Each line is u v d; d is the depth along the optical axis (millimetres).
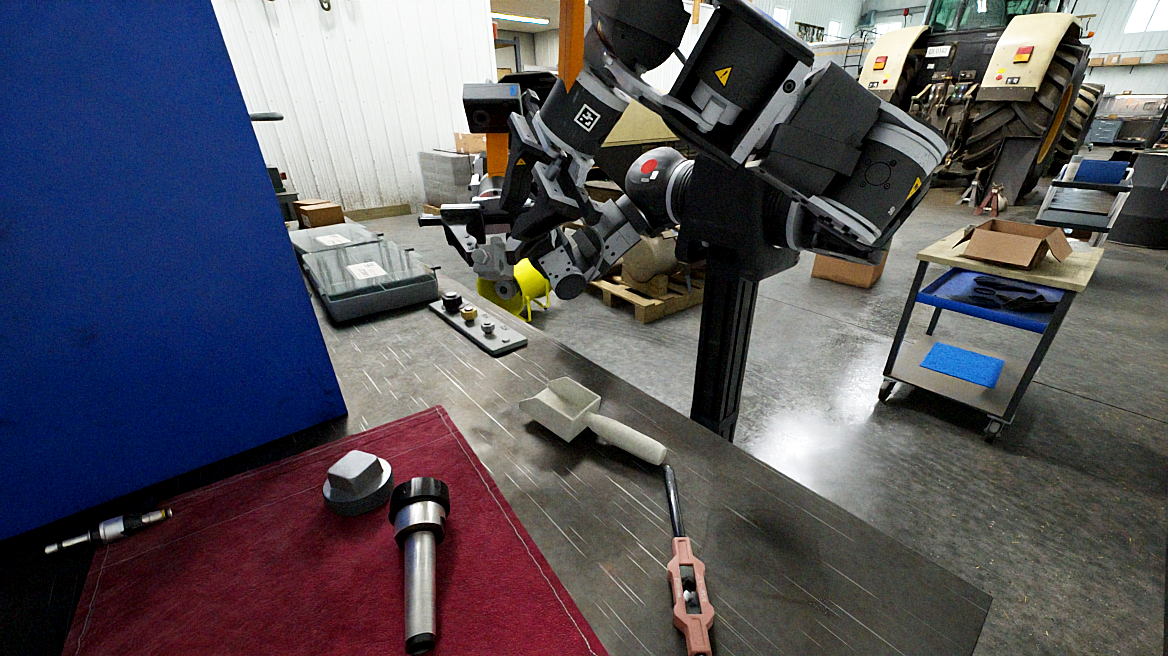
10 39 315
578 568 378
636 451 482
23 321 364
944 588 362
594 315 3138
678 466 485
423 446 510
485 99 522
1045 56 6099
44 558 386
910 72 7640
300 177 5158
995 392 2047
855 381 2387
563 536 406
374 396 601
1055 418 2104
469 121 544
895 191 326
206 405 465
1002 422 1896
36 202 348
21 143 334
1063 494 1692
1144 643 1223
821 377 2422
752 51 296
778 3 17141
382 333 768
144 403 432
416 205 6094
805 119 308
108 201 372
